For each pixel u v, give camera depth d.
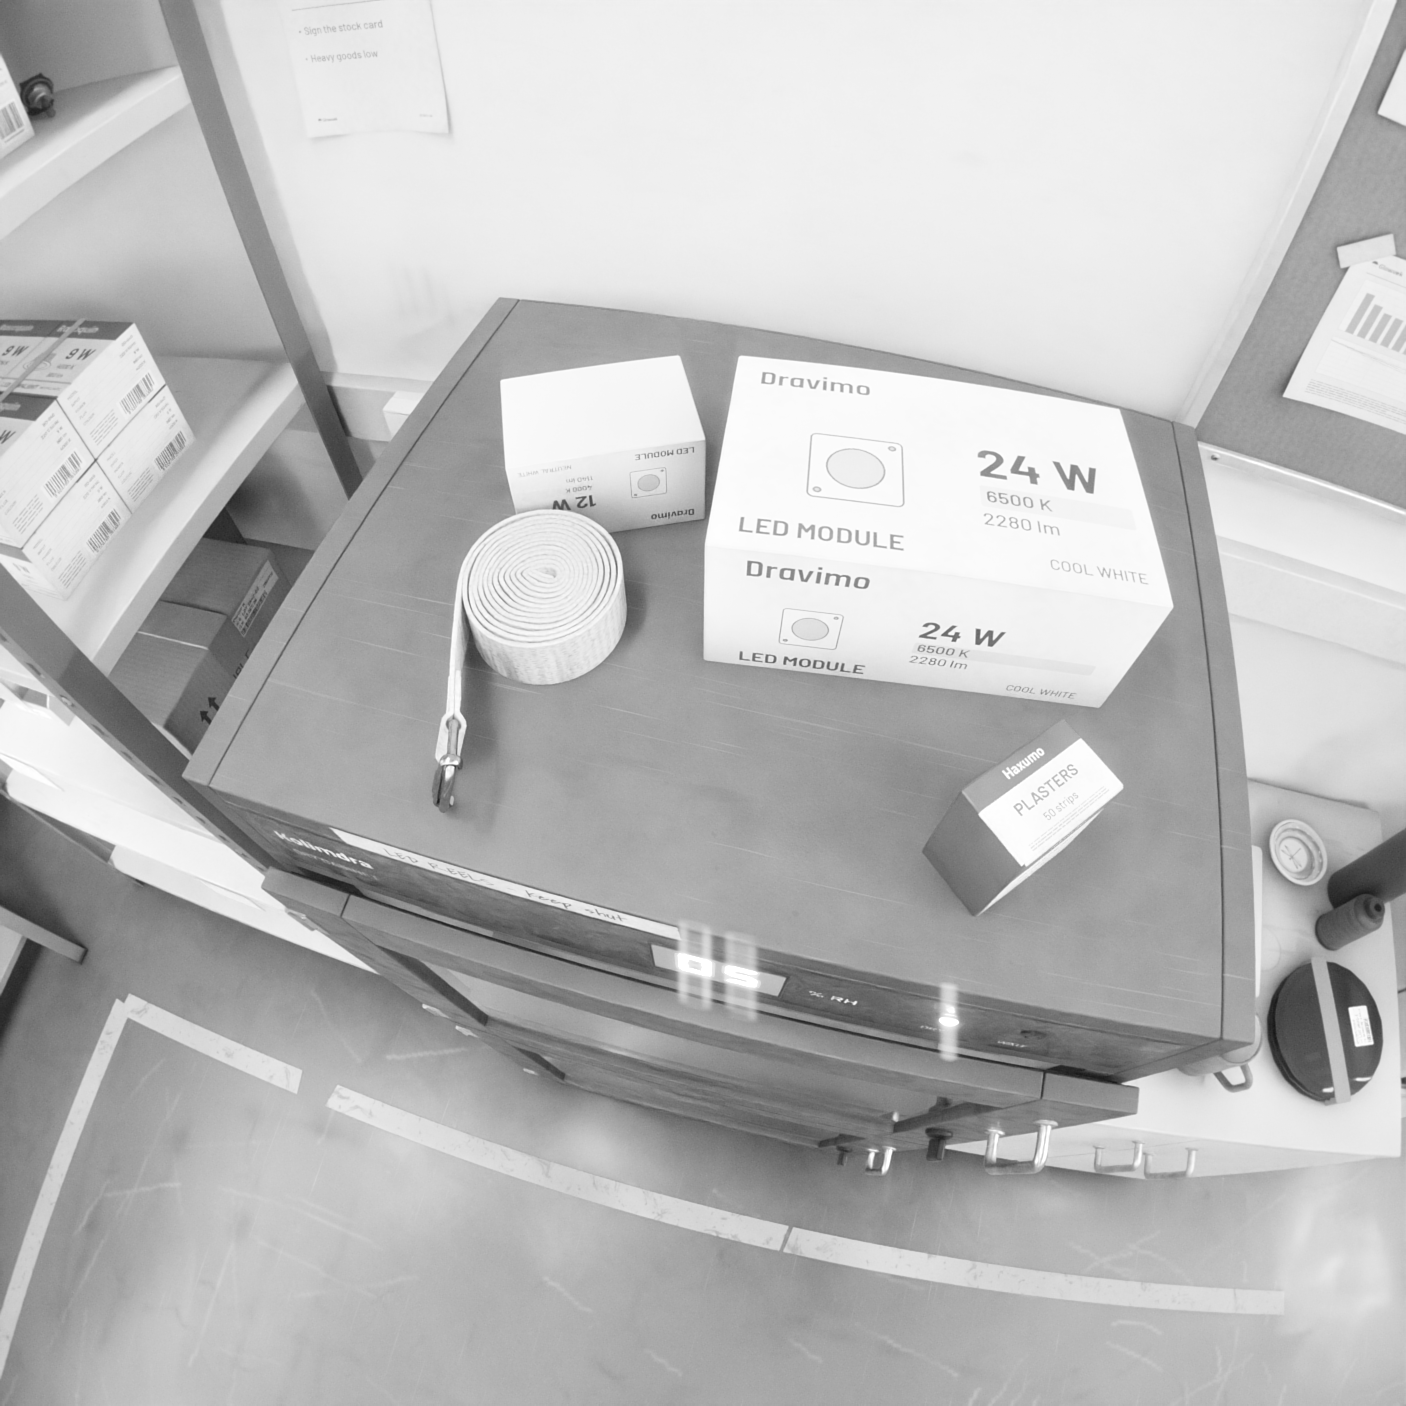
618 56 0.516
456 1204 1.406
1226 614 0.509
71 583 0.641
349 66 0.547
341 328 0.805
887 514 0.411
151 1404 1.135
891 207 0.573
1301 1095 0.815
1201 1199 1.380
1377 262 0.458
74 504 0.621
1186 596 0.516
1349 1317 1.207
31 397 0.571
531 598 0.460
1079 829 0.382
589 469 0.485
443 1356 1.252
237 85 0.571
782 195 0.588
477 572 0.470
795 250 0.627
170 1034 1.544
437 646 0.489
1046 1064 0.595
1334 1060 0.812
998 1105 0.525
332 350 0.835
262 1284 1.295
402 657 0.485
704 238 0.637
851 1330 1.290
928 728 0.461
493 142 0.596
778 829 0.430
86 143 0.446
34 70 0.555
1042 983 0.385
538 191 0.629
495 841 0.425
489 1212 1.401
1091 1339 1.253
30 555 0.587
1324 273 0.485
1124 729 0.461
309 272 0.747
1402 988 0.970
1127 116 0.458
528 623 0.453
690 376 0.625
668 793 0.440
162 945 1.649
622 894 0.411
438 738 0.420
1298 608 0.750
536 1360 1.257
